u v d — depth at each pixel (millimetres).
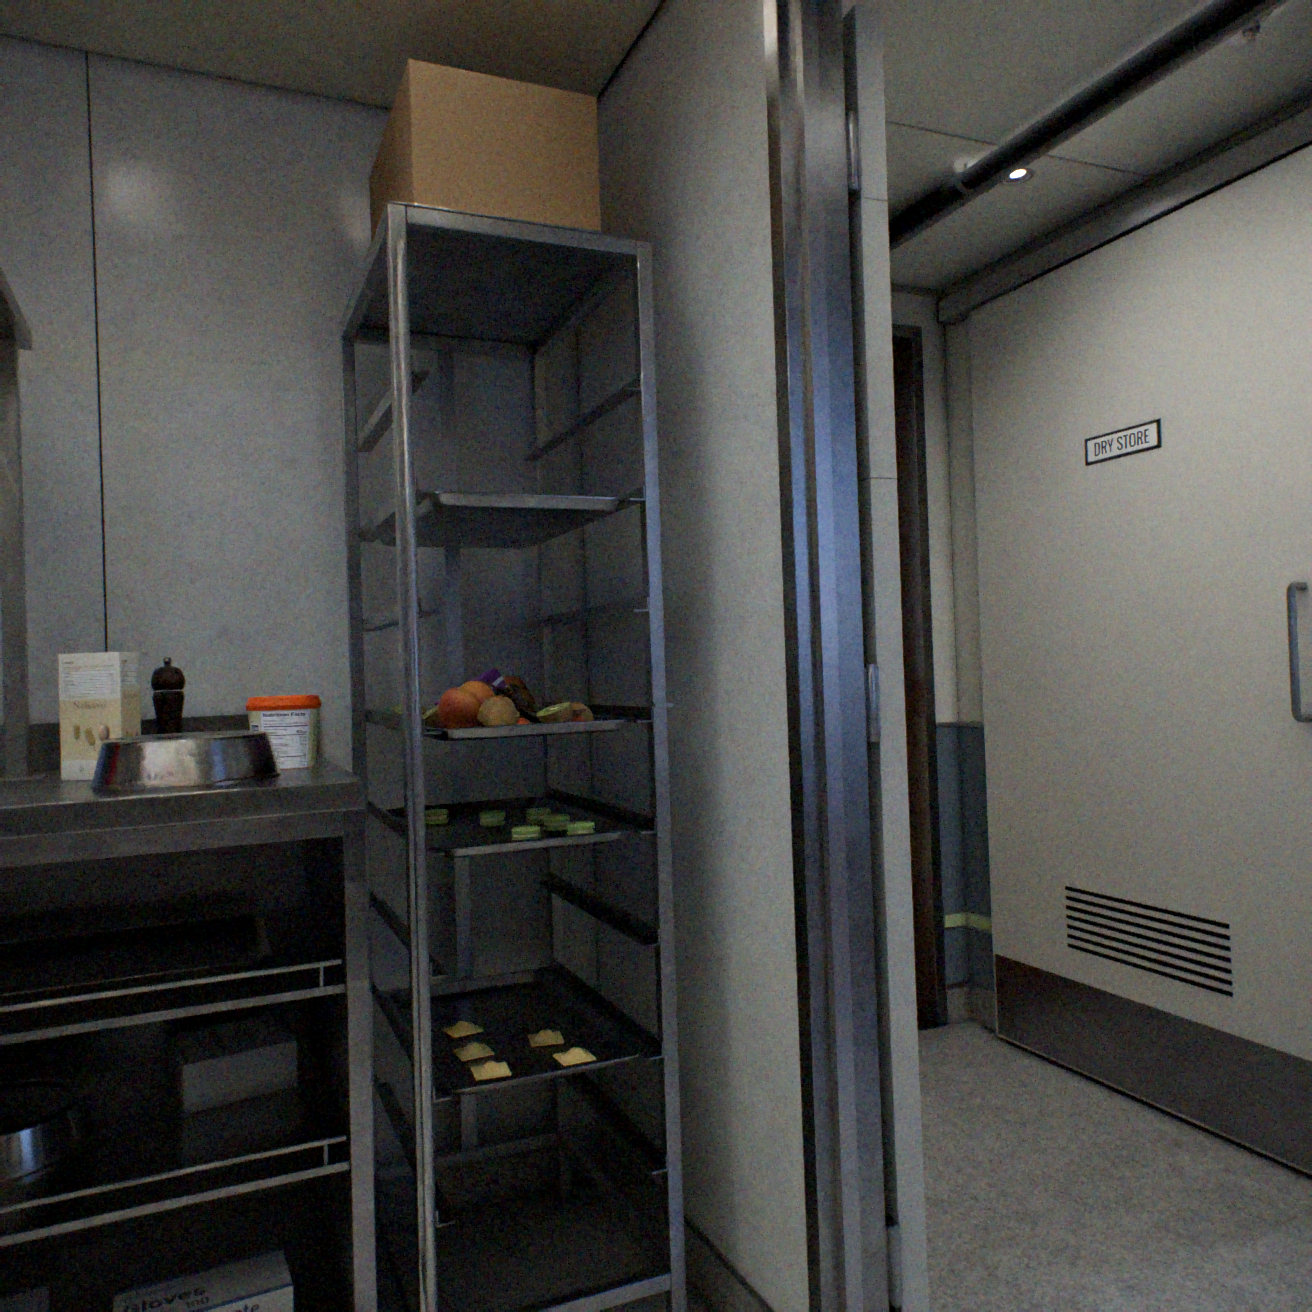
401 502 1469
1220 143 2288
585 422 1816
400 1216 2045
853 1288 1431
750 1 1525
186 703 1920
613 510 1641
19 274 1834
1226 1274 1808
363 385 2060
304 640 2003
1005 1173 2175
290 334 2008
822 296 1452
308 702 1664
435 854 1475
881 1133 1473
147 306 1912
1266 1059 2190
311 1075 1764
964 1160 2235
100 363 1879
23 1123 1458
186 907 1884
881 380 1511
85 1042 1817
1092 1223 1977
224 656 1947
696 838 1760
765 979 1555
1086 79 2017
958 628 3104
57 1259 1755
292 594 1997
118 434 1887
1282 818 2143
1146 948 2457
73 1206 1354
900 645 1512
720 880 1682
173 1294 1532
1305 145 2075
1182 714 2351
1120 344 2482
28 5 1752
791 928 1483
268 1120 1591
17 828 1277
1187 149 2313
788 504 1453
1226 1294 1753
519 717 1755
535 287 1812
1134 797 2476
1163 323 2373
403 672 1465
